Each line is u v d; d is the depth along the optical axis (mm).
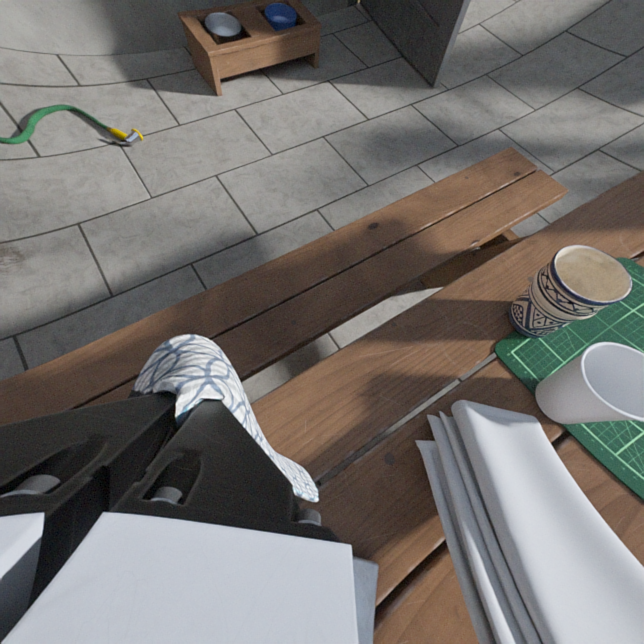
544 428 428
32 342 1194
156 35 1983
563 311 406
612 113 2040
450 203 1037
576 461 413
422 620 336
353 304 850
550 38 2358
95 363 734
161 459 78
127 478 84
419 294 1406
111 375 725
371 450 401
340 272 902
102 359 739
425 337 473
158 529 57
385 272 902
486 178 1100
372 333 470
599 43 2313
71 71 1849
